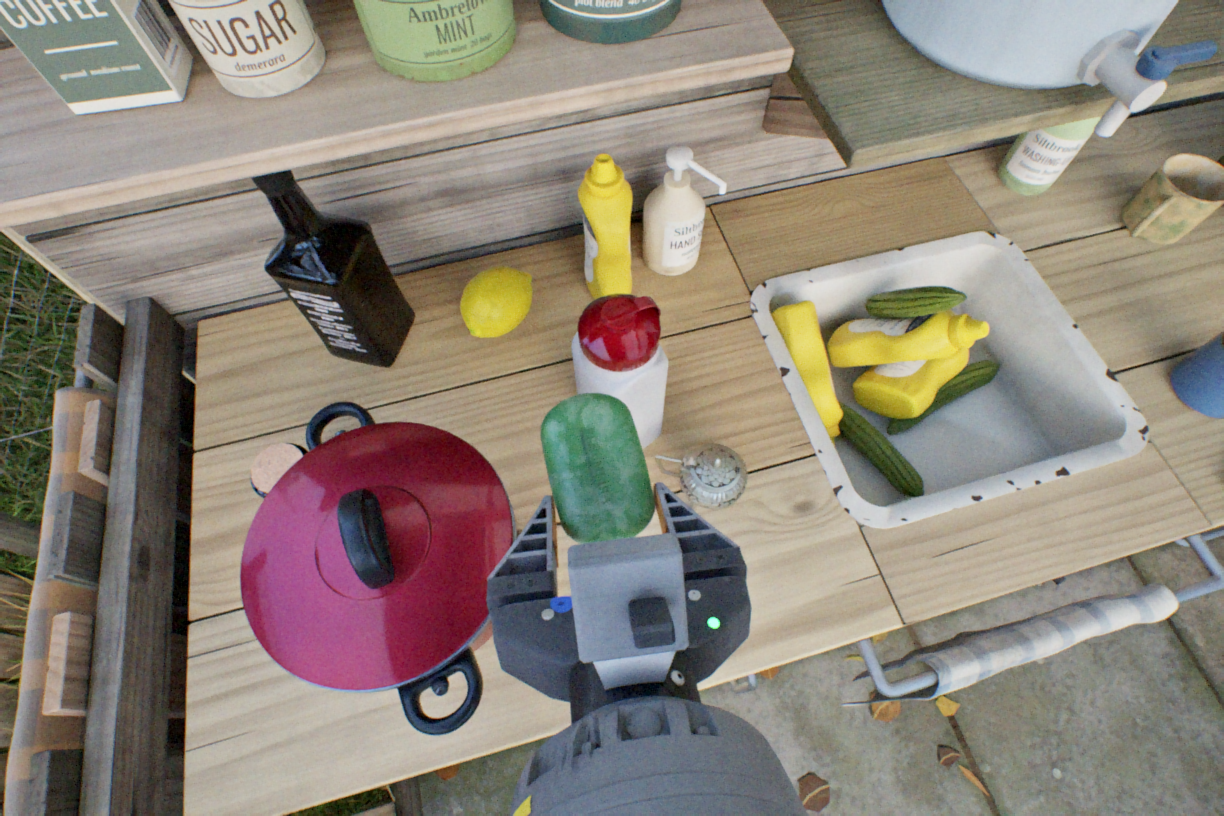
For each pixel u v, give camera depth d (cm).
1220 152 88.4
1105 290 77.5
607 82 44.4
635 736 19.1
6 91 45.1
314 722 56.7
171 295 73.8
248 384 73.0
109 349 68.0
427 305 77.8
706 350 74.2
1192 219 76.0
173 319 76.7
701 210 72.1
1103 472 66.6
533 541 31.8
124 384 67.4
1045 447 81.0
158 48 41.7
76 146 42.2
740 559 29.2
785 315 73.9
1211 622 142.7
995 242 81.0
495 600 28.4
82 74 41.1
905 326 75.4
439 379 72.9
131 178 40.9
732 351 74.1
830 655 140.9
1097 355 73.0
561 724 56.4
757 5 48.3
